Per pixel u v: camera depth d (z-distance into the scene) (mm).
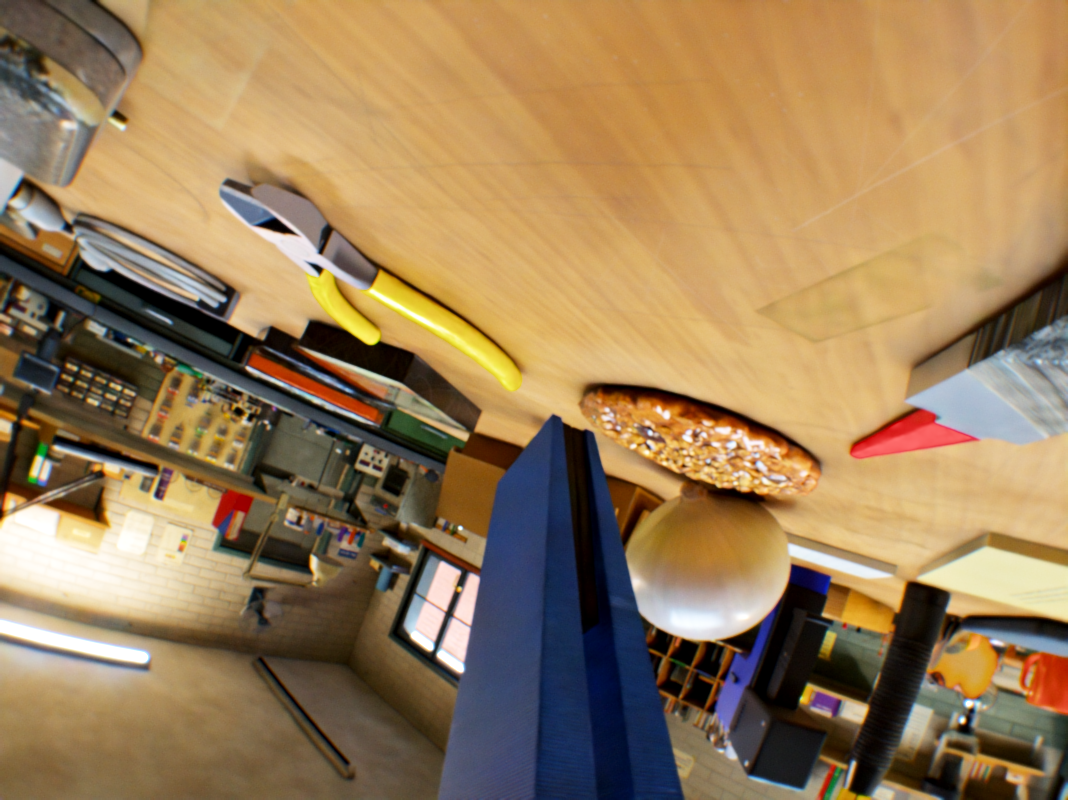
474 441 544
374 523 4996
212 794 2259
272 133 98
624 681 52
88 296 1344
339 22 63
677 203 78
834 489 210
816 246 74
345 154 98
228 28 69
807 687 2586
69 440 1538
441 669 4301
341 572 4794
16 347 2717
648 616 280
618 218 88
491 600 68
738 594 254
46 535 2951
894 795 2100
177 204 167
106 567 3281
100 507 3126
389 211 117
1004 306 65
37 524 2736
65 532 2879
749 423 165
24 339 2751
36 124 75
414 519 4737
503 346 192
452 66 66
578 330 148
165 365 1955
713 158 66
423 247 131
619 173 76
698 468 195
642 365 155
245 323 417
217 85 86
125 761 2119
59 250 1256
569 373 193
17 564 2796
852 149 54
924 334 82
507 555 71
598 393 189
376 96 77
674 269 97
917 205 57
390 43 64
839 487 204
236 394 1914
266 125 96
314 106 85
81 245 282
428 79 70
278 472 2622
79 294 1323
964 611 561
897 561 344
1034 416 76
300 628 4527
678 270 97
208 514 3821
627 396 177
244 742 2885
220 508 2348
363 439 2095
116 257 290
